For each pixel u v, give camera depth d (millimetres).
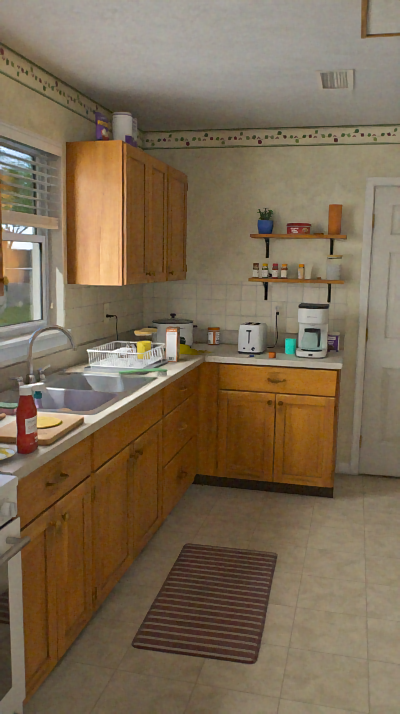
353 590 2925
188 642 2485
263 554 3253
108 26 2518
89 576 2437
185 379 3705
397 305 4305
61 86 3276
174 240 4264
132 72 3135
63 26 2525
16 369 2952
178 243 4364
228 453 4108
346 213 4295
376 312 4342
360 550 3338
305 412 3945
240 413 4045
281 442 4008
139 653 2424
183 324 4281
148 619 2642
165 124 4324
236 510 3848
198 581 2963
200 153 4468
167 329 3717
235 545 3371
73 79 3275
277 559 3220
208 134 4435
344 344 4425
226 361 3982
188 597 2818
